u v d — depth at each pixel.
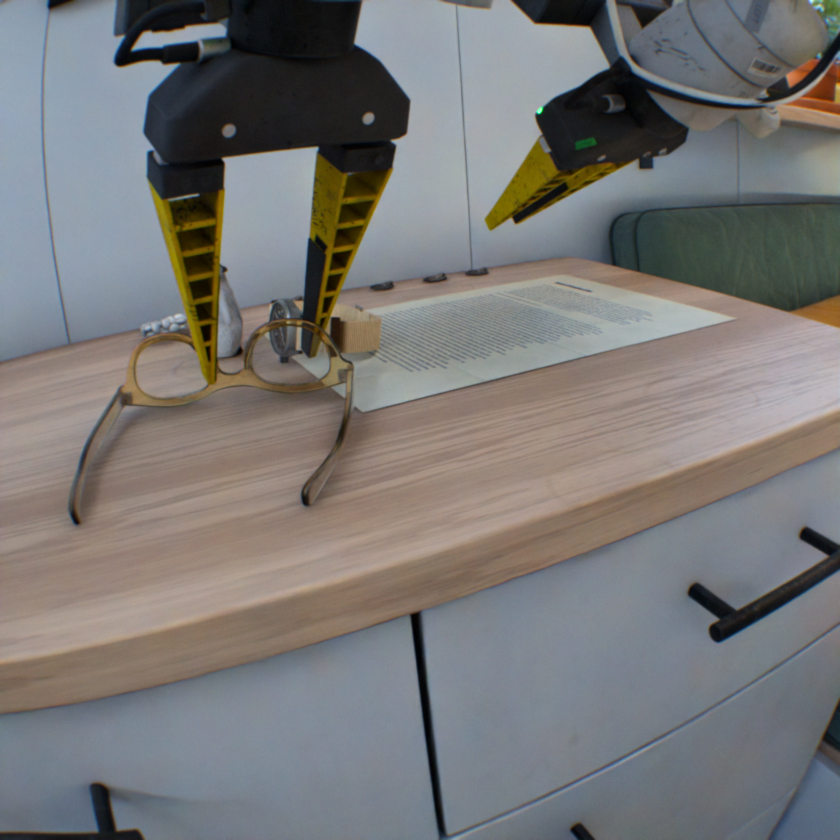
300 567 0.230
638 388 0.365
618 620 0.305
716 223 0.731
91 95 0.495
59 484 0.297
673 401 0.345
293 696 0.240
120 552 0.241
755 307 0.515
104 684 0.197
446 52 0.620
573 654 0.299
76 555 0.239
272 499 0.276
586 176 0.481
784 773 0.506
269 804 0.254
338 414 0.358
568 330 0.474
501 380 0.390
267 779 0.249
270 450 0.321
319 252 0.347
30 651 0.184
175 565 0.233
